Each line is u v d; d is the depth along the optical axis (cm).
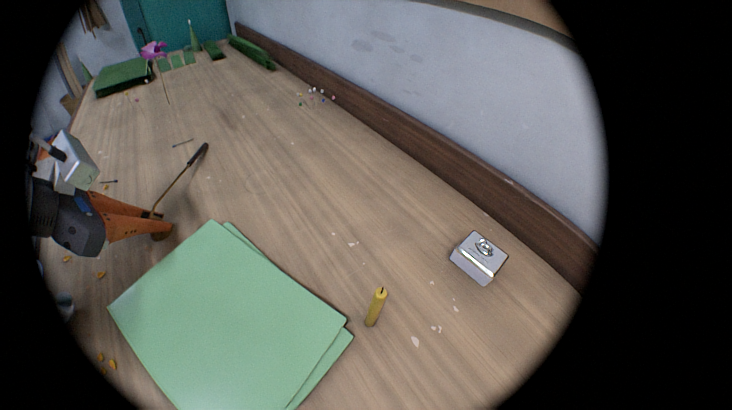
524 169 30.8
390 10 39.7
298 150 50.1
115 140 56.1
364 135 53.0
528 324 25.1
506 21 25.8
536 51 24.3
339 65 58.4
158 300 27.4
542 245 30.1
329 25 55.6
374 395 21.9
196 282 29.1
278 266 32.4
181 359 23.0
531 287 28.2
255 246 34.6
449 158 39.5
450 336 25.3
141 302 27.1
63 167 20.7
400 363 23.9
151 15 100.1
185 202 41.0
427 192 40.7
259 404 20.3
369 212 38.2
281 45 79.1
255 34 94.4
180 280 29.3
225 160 48.6
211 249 32.4
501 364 22.5
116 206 30.5
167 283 29.0
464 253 29.4
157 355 23.1
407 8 36.8
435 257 32.3
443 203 38.9
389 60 44.6
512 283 28.9
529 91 26.8
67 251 34.0
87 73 89.2
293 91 69.7
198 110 64.2
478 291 28.6
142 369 23.3
